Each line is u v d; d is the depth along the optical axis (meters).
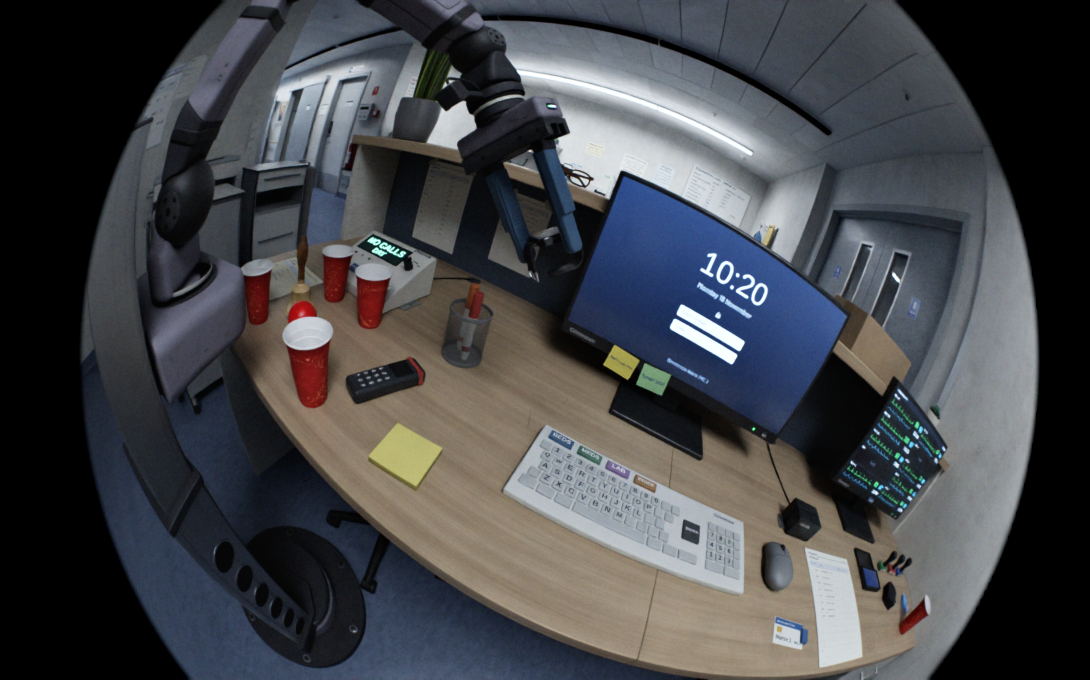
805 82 1.130
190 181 0.116
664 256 0.583
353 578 0.708
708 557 0.402
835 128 1.372
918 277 0.901
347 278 0.659
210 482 0.610
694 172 4.535
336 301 0.615
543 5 1.601
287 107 3.838
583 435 0.578
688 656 0.271
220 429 0.798
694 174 4.548
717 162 4.340
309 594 0.516
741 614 0.333
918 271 0.900
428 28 0.209
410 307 0.709
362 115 3.381
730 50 1.348
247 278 0.381
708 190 4.568
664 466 0.580
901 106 0.486
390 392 0.476
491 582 0.307
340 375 0.462
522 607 0.293
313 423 0.367
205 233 0.582
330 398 0.417
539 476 0.449
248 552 0.277
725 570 0.387
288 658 0.351
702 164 4.446
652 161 4.712
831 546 0.494
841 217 2.004
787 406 0.589
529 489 0.425
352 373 0.479
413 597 0.790
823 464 0.821
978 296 0.322
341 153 3.946
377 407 0.448
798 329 0.532
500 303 0.900
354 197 0.849
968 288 0.412
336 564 0.713
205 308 0.190
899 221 1.086
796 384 0.567
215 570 0.172
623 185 0.559
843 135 1.363
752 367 0.593
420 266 0.717
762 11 0.714
